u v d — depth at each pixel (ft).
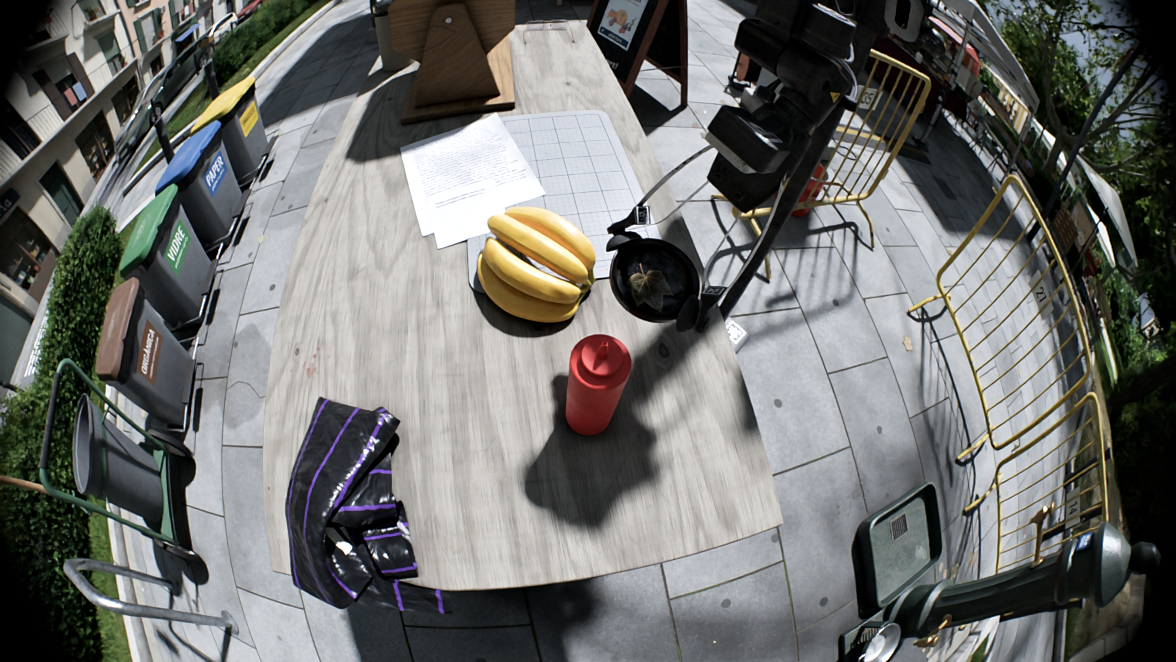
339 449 1.357
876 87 10.887
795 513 3.801
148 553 1.805
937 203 7.266
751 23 0.861
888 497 3.855
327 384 1.633
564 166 2.397
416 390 1.670
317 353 1.701
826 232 5.948
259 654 2.029
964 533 3.413
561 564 1.378
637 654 3.016
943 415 4.440
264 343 4.259
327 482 1.229
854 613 3.100
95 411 1.059
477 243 2.060
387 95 2.846
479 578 1.318
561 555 1.396
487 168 2.347
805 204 5.463
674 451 1.631
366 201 2.196
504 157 2.409
